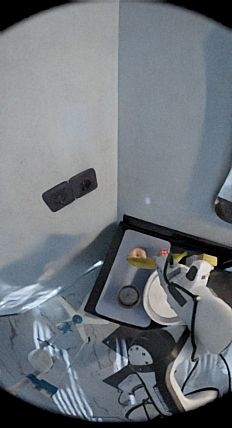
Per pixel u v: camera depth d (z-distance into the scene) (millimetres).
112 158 359
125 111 241
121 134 298
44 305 1033
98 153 313
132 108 230
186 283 198
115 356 732
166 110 207
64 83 134
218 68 75
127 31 64
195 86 135
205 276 199
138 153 331
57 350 707
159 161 328
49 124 180
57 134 207
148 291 480
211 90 125
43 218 340
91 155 303
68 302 1094
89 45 84
